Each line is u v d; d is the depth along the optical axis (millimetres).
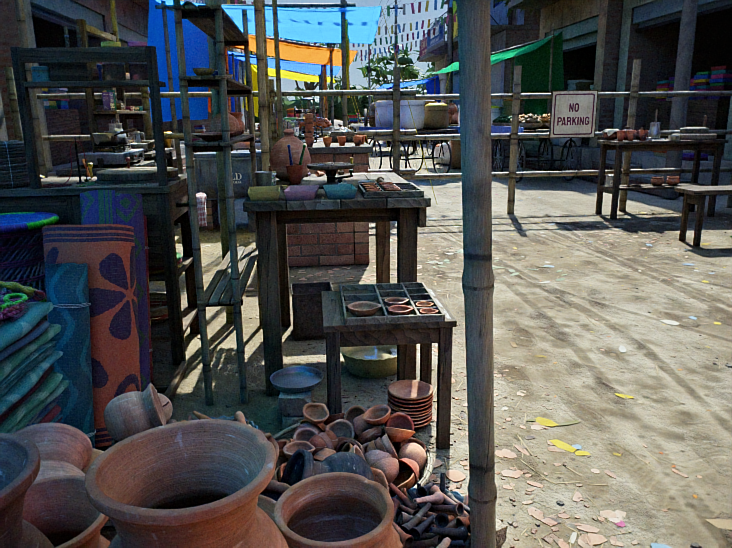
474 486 867
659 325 3202
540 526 1663
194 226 2214
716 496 1781
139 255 2317
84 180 2784
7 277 2311
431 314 1925
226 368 2738
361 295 2154
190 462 612
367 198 2255
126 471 573
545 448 2048
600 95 6613
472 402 822
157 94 2491
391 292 2193
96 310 1973
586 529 1645
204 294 2369
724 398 2382
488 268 757
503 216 6632
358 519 820
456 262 4619
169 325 2735
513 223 6198
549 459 1983
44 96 6182
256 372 2691
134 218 2297
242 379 2372
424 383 2237
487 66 680
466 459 1986
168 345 3025
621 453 2014
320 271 4414
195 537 500
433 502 1397
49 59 2428
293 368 2312
